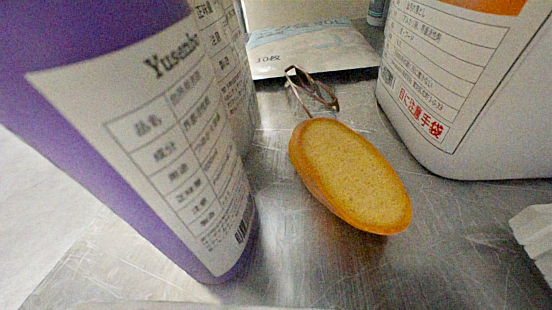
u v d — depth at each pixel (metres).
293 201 0.201
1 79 0.052
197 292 0.156
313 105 0.314
